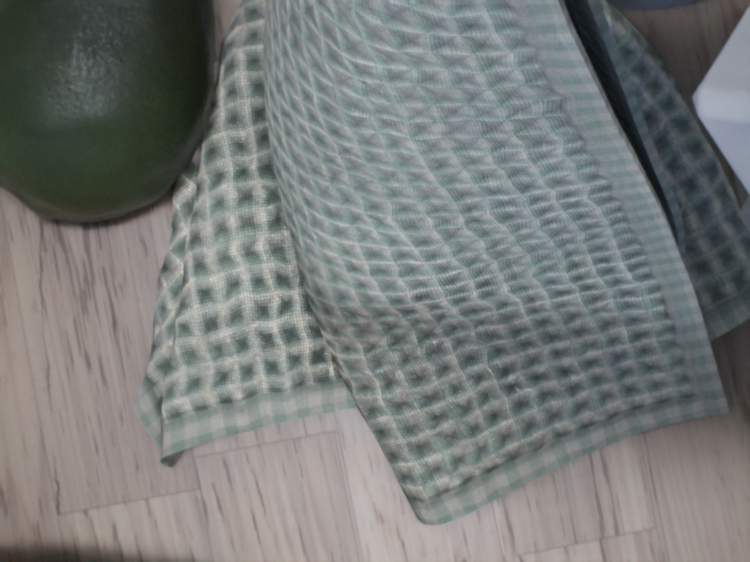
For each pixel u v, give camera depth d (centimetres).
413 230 40.3
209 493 49.3
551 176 37.1
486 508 49.3
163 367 48.8
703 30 50.2
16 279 49.8
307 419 49.5
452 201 38.6
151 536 49.3
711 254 48.9
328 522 49.3
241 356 47.6
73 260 49.8
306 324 48.5
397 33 31.4
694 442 49.4
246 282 47.6
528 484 49.3
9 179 45.5
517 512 49.3
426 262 41.8
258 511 49.3
